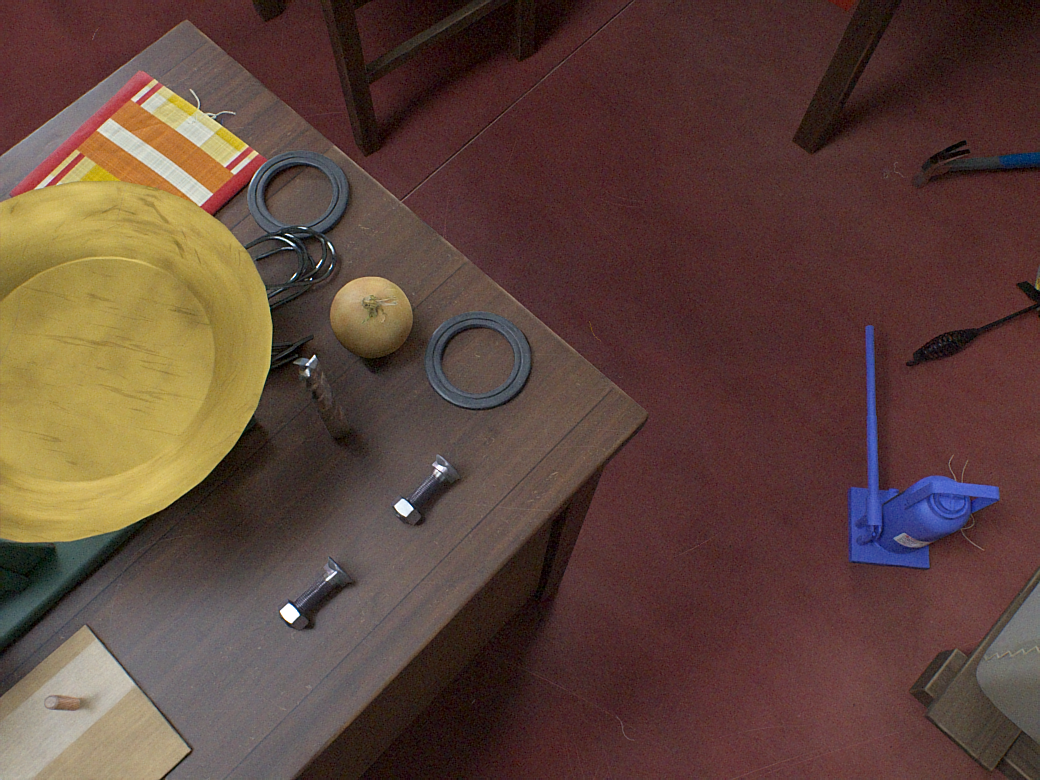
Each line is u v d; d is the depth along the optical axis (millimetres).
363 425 792
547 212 1887
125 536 750
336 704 718
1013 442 1741
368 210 859
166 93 894
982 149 1949
